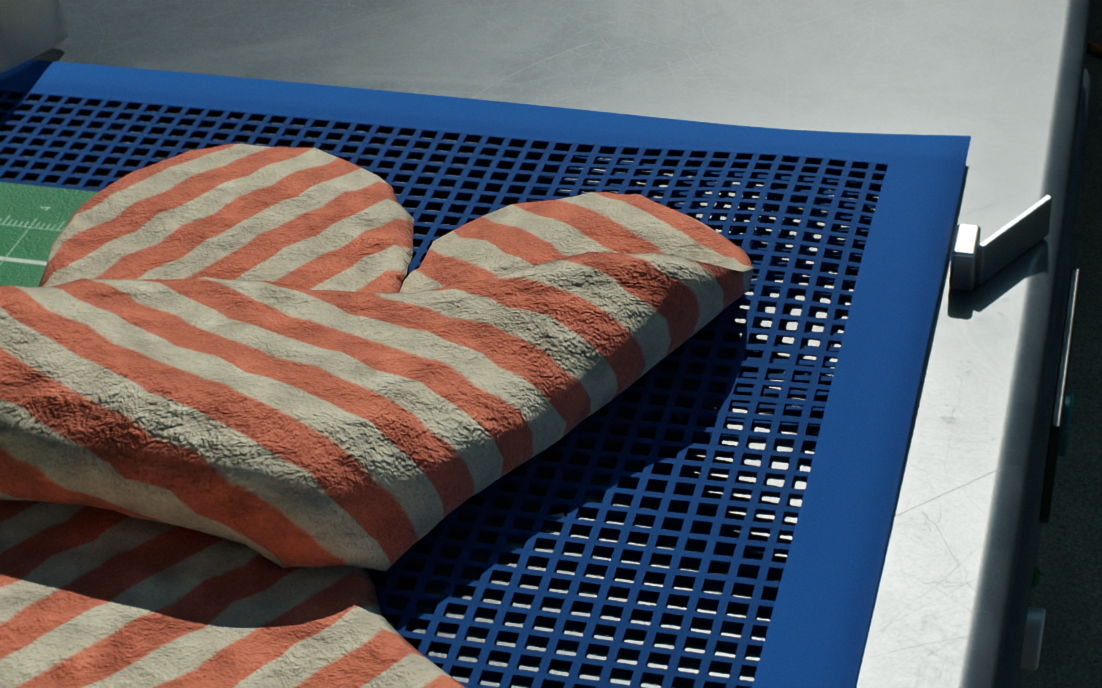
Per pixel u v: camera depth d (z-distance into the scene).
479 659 0.395
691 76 0.563
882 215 0.498
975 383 0.459
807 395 0.450
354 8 0.597
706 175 0.524
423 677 0.384
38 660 0.385
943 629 0.400
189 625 0.394
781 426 0.445
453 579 0.412
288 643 0.391
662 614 0.404
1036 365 0.467
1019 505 0.433
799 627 0.400
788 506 0.425
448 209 0.514
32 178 0.532
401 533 0.407
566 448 0.442
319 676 0.384
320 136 0.541
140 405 0.408
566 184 0.523
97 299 0.437
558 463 0.439
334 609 0.398
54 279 0.479
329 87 0.561
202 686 0.382
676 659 0.394
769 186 0.509
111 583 0.401
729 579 0.410
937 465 0.438
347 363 0.424
